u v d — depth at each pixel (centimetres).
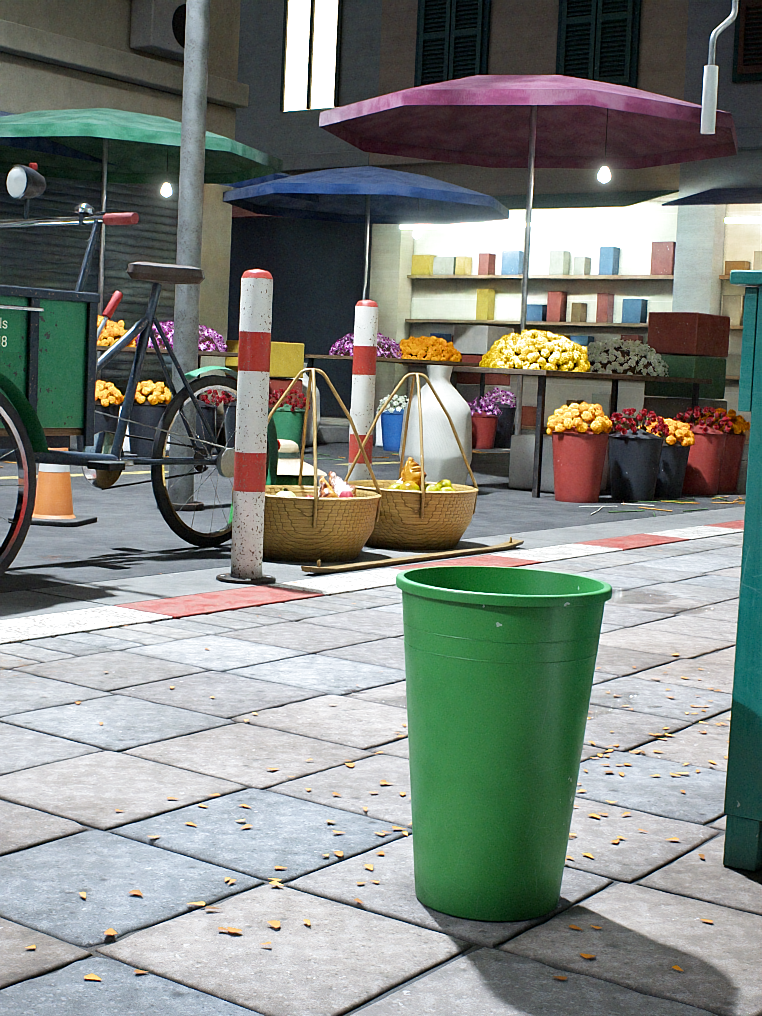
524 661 165.8
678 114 789.7
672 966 160.4
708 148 921.6
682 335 945.9
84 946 160.1
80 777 223.6
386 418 1186.6
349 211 1424.3
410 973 156.0
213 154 1121.0
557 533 608.7
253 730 257.7
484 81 805.9
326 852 194.2
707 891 184.9
